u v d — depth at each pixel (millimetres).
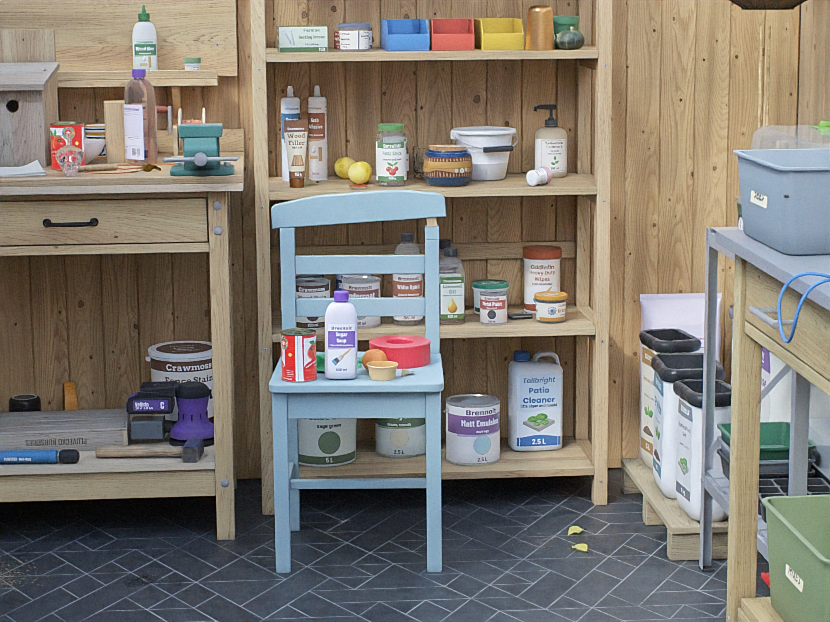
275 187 5027
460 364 5420
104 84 5049
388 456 5257
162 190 4637
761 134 5373
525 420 5281
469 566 4634
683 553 4662
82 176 4654
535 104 5305
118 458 4863
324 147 5174
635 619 4252
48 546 4819
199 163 4553
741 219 4223
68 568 4642
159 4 5136
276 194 4928
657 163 5363
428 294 4816
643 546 4782
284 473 4549
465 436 5150
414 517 5047
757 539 4062
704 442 4524
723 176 5386
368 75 5253
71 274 5283
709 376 4522
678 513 4754
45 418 5054
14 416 5079
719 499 4396
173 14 5144
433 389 4491
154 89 5211
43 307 5293
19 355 5311
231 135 5228
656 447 4950
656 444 4953
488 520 5015
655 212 5388
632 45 5298
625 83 5317
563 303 5116
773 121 5370
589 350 5446
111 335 5322
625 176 5364
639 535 4874
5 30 4951
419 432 5255
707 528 4589
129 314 5316
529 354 5290
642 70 5313
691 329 5274
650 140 5350
